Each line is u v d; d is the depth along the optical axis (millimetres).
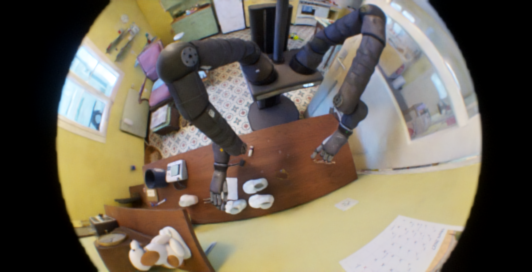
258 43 549
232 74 1777
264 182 534
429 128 562
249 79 569
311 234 299
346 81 283
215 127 292
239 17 1692
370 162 638
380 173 495
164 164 610
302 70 582
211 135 311
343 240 210
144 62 897
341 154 641
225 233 430
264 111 1362
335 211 386
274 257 233
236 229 464
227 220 558
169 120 1293
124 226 154
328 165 627
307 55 507
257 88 583
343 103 310
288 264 193
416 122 700
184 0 903
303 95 1702
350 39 450
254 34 485
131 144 1084
